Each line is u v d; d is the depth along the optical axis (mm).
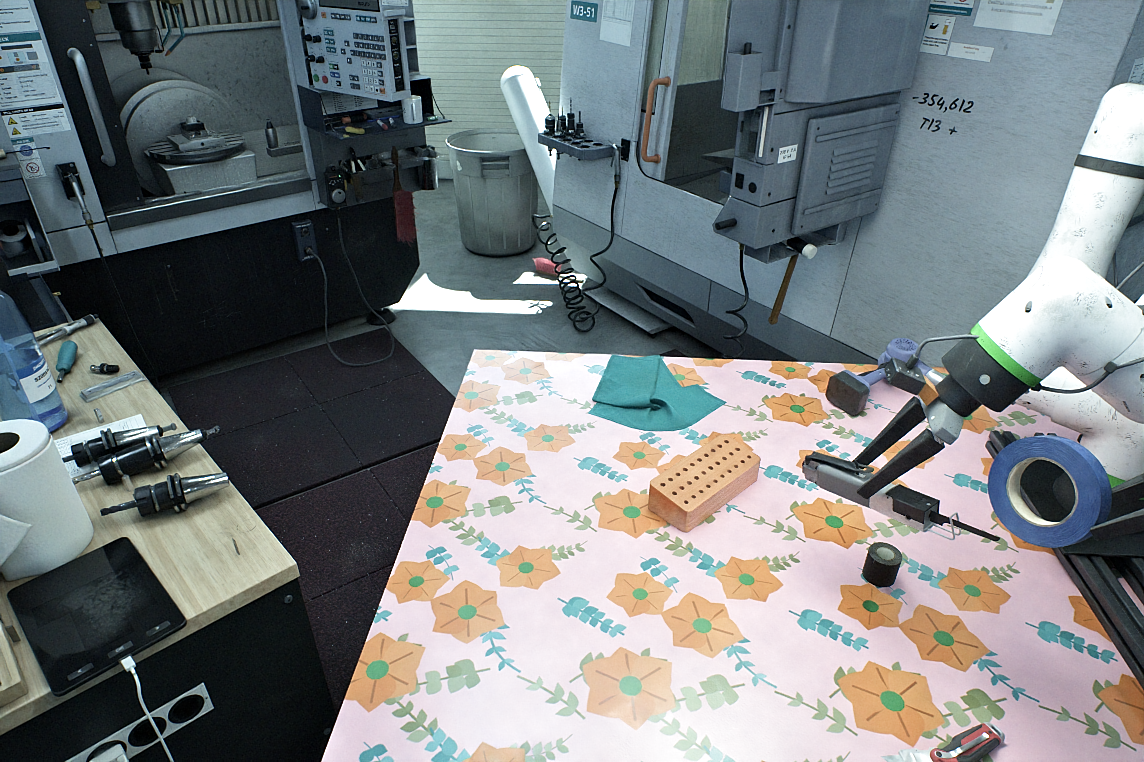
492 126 5634
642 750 927
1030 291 889
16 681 934
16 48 2384
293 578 1157
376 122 3056
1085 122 1843
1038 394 1214
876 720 963
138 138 3314
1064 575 1177
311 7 2646
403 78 2661
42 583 1097
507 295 4052
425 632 1080
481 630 1083
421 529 1262
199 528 1212
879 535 1254
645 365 1721
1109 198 1112
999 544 1236
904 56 1946
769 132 1884
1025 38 1909
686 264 3120
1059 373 1189
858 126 2043
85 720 1009
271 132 3268
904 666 1033
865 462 1096
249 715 1211
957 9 2027
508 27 5261
